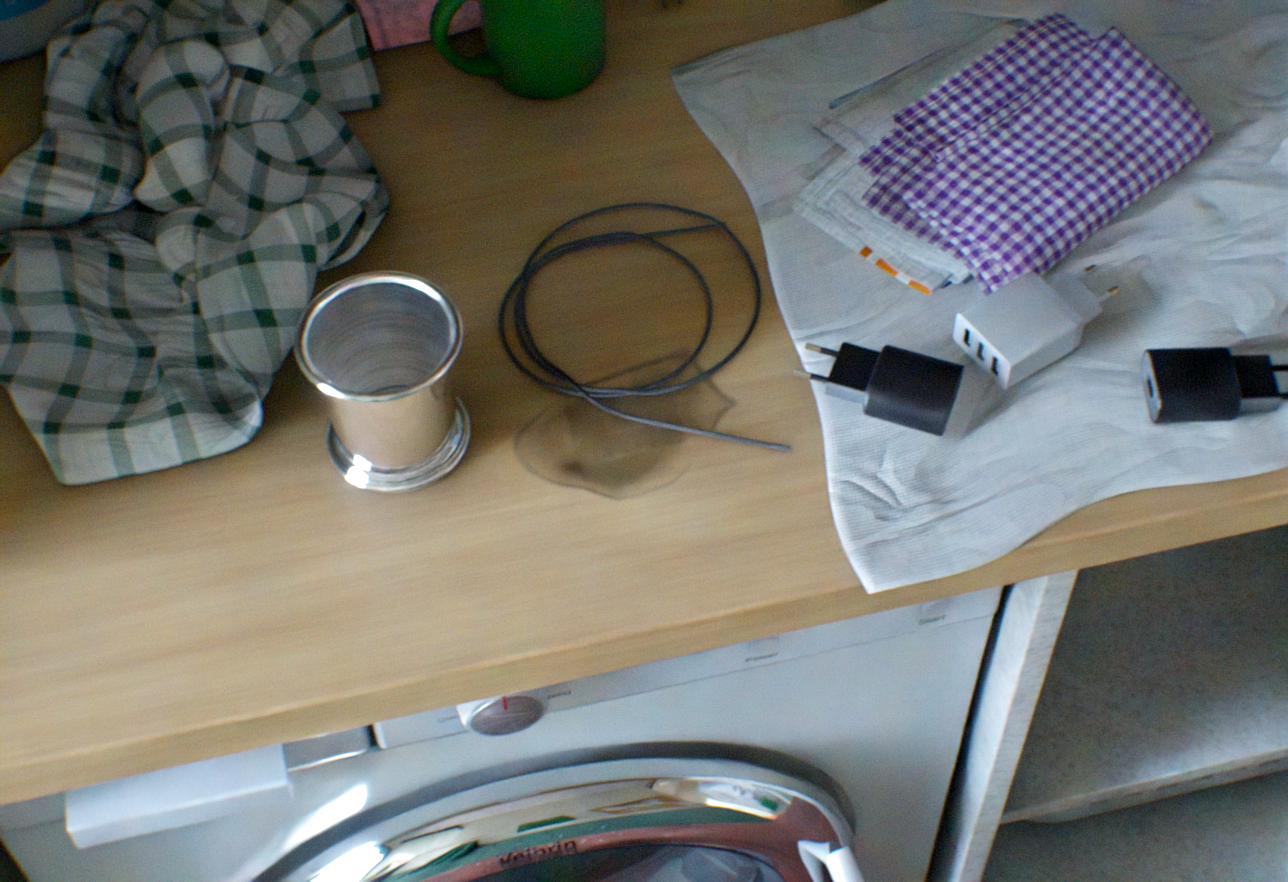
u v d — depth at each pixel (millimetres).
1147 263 1108
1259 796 1832
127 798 1058
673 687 1148
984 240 1089
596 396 1051
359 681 950
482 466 1026
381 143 1170
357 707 957
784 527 1002
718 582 982
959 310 1088
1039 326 1048
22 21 1192
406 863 1165
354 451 1003
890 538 997
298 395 1056
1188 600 1511
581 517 1007
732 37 1223
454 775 1170
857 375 1037
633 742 1211
